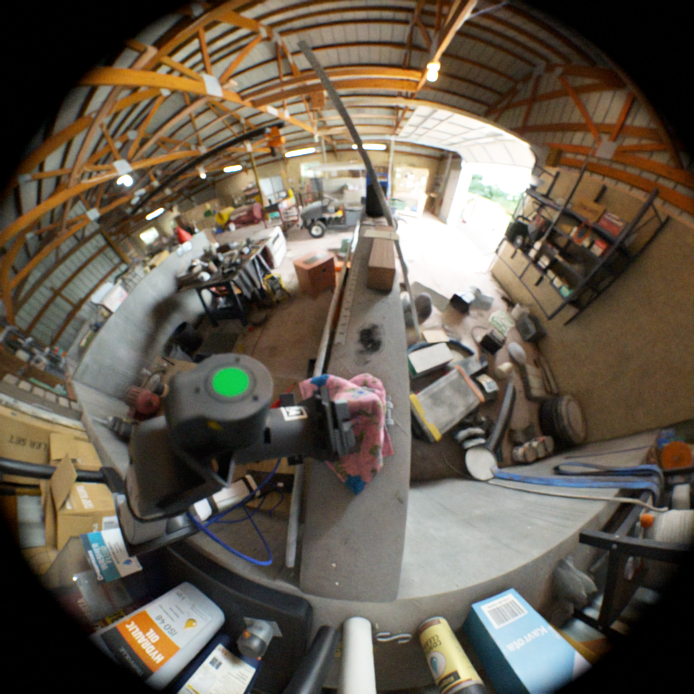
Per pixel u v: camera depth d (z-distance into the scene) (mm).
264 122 1999
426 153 3913
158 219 4966
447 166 3554
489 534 256
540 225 1067
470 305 2171
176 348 1402
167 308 1412
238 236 4374
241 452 110
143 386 591
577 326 1077
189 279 1270
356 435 275
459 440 1143
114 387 724
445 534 321
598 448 481
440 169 4162
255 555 184
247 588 96
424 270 2627
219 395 75
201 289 1538
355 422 254
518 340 1836
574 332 1128
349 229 3764
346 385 304
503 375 1435
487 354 1711
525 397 1392
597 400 745
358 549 181
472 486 762
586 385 921
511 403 1219
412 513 514
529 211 1438
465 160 2450
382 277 475
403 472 258
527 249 1744
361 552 177
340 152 4301
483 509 428
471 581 116
